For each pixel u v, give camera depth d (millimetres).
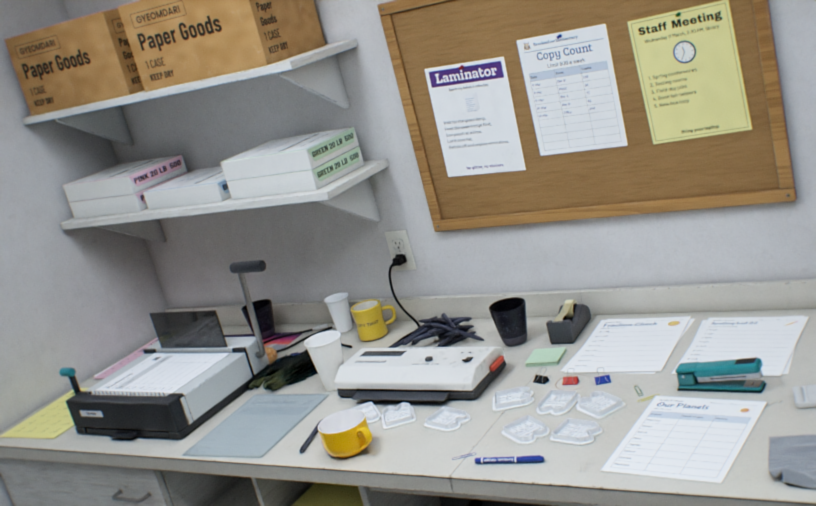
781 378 1890
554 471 1769
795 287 2153
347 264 2778
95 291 2970
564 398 2023
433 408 2142
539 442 1883
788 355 1968
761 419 1765
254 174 2478
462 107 2400
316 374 2501
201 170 2827
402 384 2205
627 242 2334
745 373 1859
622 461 1741
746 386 1873
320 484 2283
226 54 2352
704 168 2166
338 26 2503
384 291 2749
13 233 2745
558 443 1862
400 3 2372
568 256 2425
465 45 2337
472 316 2604
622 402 1948
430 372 2182
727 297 2238
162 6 2387
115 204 2768
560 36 2209
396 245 2661
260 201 2460
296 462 2055
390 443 2033
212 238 2999
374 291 2766
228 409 2422
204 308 3096
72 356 2886
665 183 2222
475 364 2142
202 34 2363
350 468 1971
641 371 2062
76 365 2896
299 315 2908
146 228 3036
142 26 2438
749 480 1594
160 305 3186
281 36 2363
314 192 2377
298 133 2691
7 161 2743
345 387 2294
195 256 3064
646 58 2137
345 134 2506
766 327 2114
